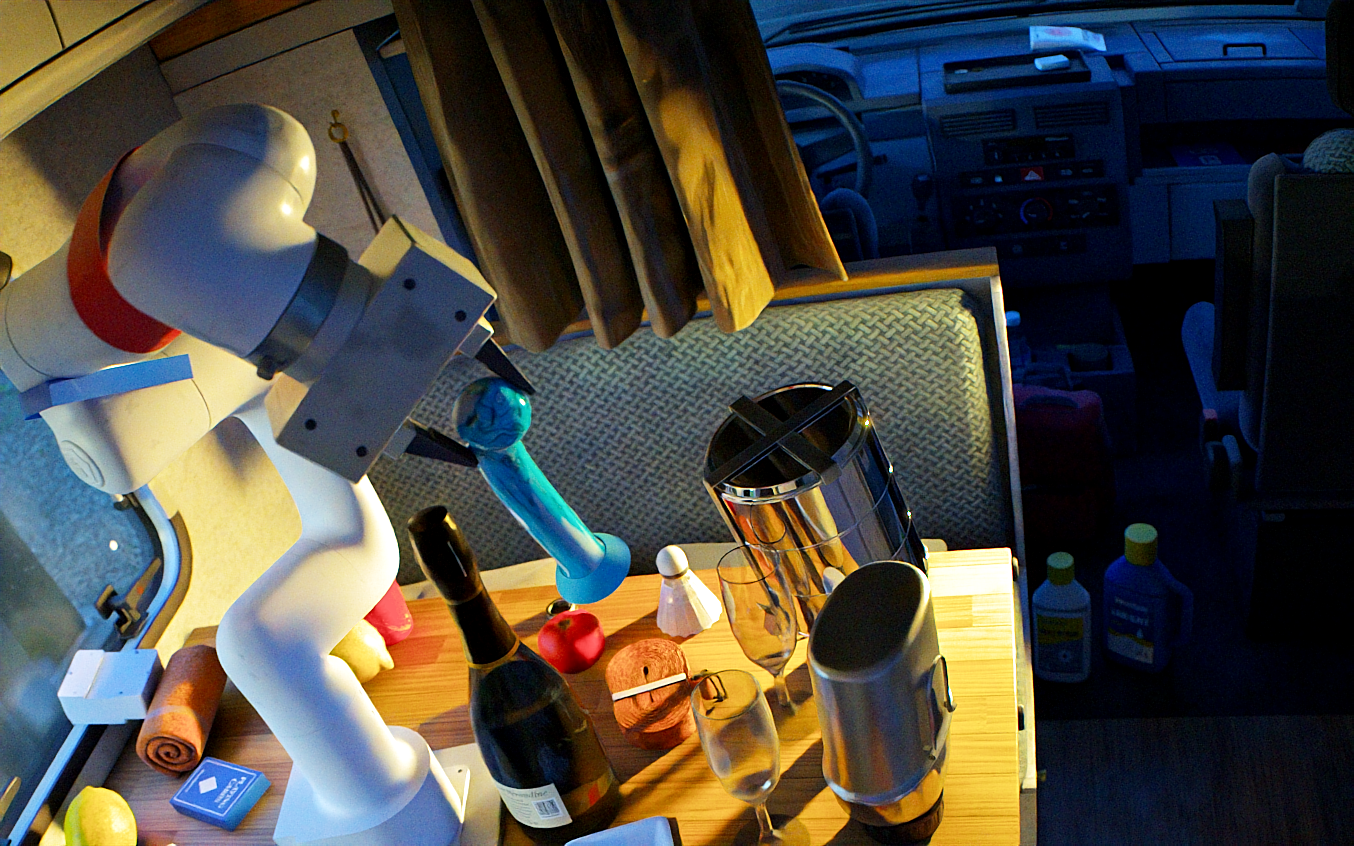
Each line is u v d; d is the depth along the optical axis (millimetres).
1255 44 1759
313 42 1244
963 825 876
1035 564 2202
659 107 1052
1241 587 1921
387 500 1703
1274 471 1551
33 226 1145
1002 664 964
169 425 725
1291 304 1305
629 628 1149
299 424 579
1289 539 1726
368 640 1192
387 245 553
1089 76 1853
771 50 2132
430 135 1411
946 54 2140
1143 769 1827
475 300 557
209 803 1163
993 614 1003
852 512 851
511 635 863
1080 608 1853
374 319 550
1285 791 1703
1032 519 2173
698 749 1017
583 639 1088
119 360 597
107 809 1135
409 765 986
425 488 1669
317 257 525
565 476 1591
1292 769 1722
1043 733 1942
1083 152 1960
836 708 744
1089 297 2323
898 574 760
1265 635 1899
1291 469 1538
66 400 674
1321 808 1661
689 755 1016
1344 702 1760
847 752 772
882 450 859
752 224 1228
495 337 1503
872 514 863
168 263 490
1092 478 2099
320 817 986
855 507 850
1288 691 1815
